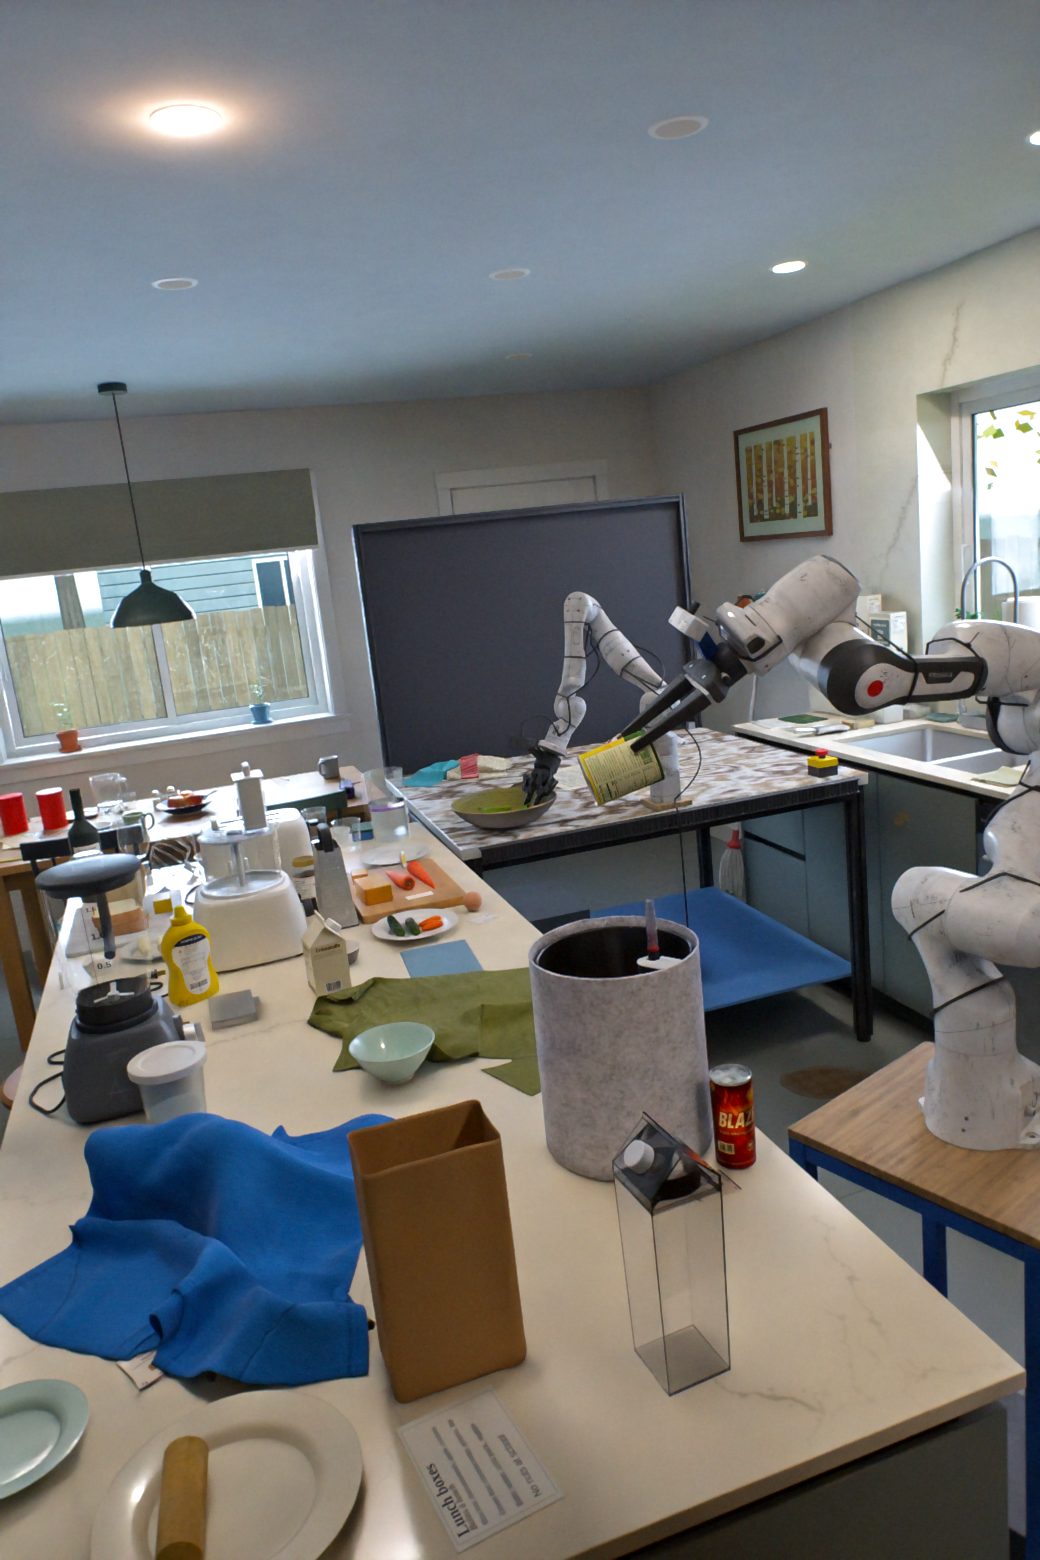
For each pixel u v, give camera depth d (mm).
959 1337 1051
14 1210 1444
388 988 2050
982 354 3606
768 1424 974
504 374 5037
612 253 3081
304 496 5391
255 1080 1741
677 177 2474
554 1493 926
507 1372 1069
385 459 5552
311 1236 1300
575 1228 1280
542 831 3095
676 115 2102
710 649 1440
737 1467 933
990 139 2443
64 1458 1021
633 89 1957
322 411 5413
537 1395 1036
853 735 3905
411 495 5626
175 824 4417
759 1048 3596
